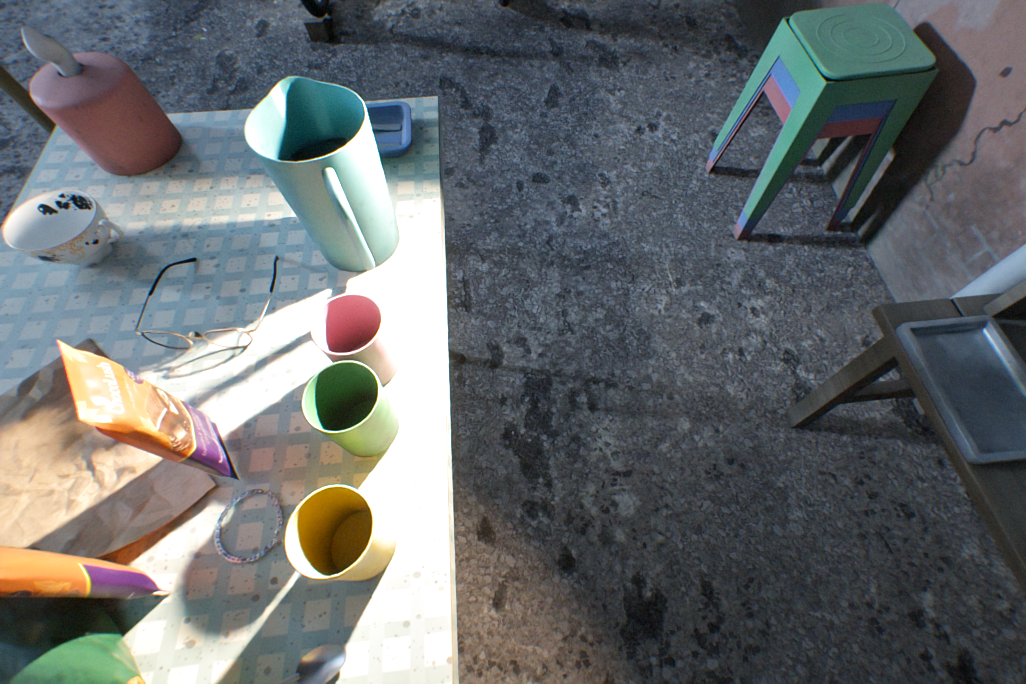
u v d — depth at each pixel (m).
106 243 0.646
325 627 0.456
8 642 0.397
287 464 0.529
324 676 0.435
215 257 0.663
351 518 0.498
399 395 0.566
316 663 0.441
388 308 0.623
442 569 0.479
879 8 1.278
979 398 0.835
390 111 0.783
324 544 0.471
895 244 1.461
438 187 0.723
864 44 1.207
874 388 1.139
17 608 0.419
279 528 0.495
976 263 1.227
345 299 0.525
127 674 0.391
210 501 0.511
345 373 0.499
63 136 0.776
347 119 0.571
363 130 0.505
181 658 0.446
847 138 1.615
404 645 0.449
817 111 1.221
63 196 0.644
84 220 0.666
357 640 0.451
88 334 0.606
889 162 1.457
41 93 0.645
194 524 0.500
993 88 1.158
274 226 0.689
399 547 0.489
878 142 1.327
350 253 0.613
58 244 0.653
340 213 0.490
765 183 1.408
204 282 0.643
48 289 0.638
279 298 0.631
